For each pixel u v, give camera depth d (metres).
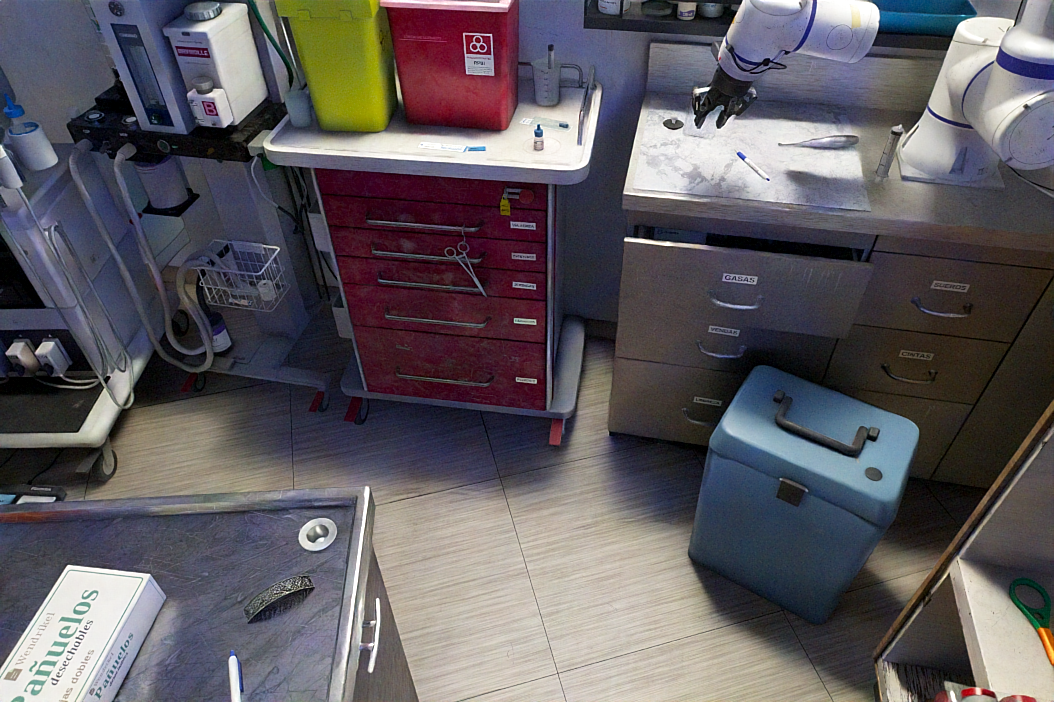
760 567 1.789
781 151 1.688
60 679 0.808
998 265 1.532
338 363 2.527
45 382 2.176
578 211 2.272
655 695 1.695
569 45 1.928
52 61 2.302
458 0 1.532
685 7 1.693
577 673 1.735
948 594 1.375
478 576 1.925
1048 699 1.120
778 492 1.562
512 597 1.880
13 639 0.903
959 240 1.482
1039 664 1.159
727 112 1.484
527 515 2.062
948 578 1.342
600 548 1.981
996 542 1.246
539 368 2.018
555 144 1.661
